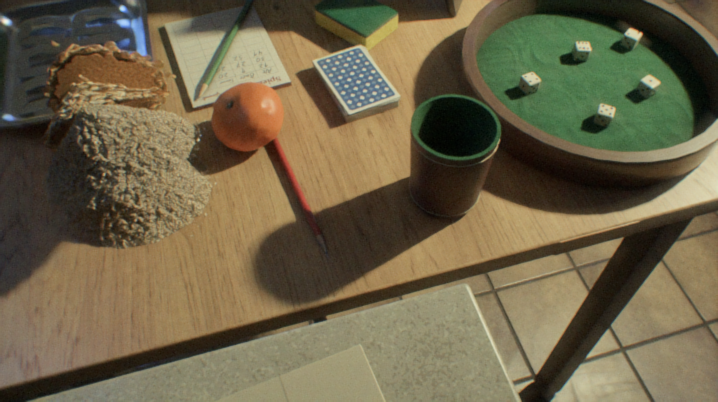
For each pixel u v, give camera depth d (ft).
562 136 1.961
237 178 1.870
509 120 1.857
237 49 2.208
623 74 2.147
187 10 2.368
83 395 1.068
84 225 1.732
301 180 1.869
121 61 1.817
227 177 1.871
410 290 1.709
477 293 4.372
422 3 2.422
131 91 1.762
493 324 4.227
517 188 1.865
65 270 1.665
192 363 1.107
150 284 1.644
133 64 1.833
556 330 4.207
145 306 1.604
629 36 2.198
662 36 2.263
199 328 1.570
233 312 1.599
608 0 2.305
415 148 1.611
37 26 2.286
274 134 1.870
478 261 1.708
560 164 1.832
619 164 1.771
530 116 2.013
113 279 1.651
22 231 1.739
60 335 1.551
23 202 1.801
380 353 1.125
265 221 1.775
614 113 2.029
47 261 1.681
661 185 1.883
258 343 1.132
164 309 1.600
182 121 1.725
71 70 1.775
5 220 1.761
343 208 1.808
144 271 1.668
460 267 1.696
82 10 2.296
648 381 4.001
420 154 1.599
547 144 1.803
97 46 1.765
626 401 3.918
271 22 2.332
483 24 2.173
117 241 1.714
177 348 1.568
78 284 1.640
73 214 1.763
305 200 1.800
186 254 1.703
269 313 1.599
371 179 1.877
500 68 2.154
